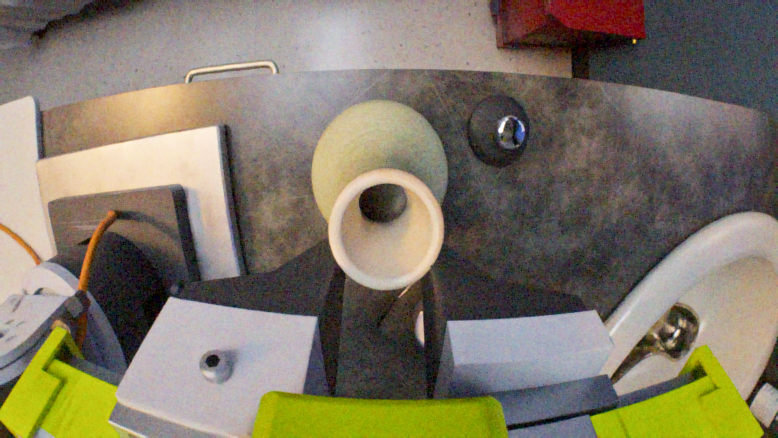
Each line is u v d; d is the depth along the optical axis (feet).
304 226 0.746
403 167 0.444
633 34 2.296
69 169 0.619
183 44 3.272
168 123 0.677
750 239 0.840
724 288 1.336
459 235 0.781
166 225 0.623
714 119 0.806
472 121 0.722
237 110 0.691
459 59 3.596
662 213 0.834
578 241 0.815
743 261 1.136
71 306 0.359
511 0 3.020
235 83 0.681
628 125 0.777
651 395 0.211
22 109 0.584
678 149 0.806
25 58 2.917
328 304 0.273
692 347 1.421
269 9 3.320
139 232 0.619
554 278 0.826
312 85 0.698
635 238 0.835
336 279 0.322
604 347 0.205
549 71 3.700
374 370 0.824
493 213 0.780
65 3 2.145
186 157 0.652
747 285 1.174
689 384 0.197
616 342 0.821
